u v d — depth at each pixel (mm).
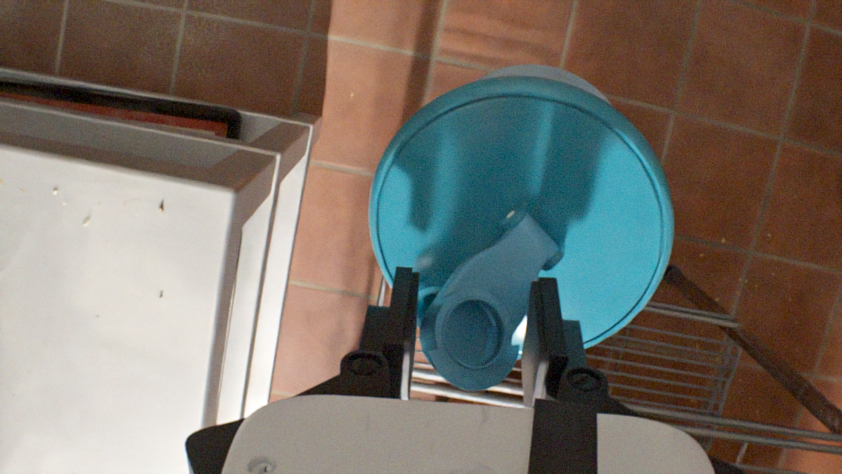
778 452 1435
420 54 1253
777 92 1278
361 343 217
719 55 1262
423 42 1248
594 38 1252
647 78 1269
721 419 701
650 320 1365
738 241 1336
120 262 416
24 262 414
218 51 1243
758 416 1415
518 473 151
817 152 1303
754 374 1395
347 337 1358
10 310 420
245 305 819
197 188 408
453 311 236
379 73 1258
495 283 238
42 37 1227
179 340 427
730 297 1359
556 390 204
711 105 1281
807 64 1268
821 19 1250
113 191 407
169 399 434
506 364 229
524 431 162
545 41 1252
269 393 1168
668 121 1286
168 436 440
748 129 1292
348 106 1269
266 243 806
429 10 1237
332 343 1359
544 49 1255
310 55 1248
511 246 242
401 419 163
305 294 1338
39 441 439
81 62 1239
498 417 165
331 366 1369
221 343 451
